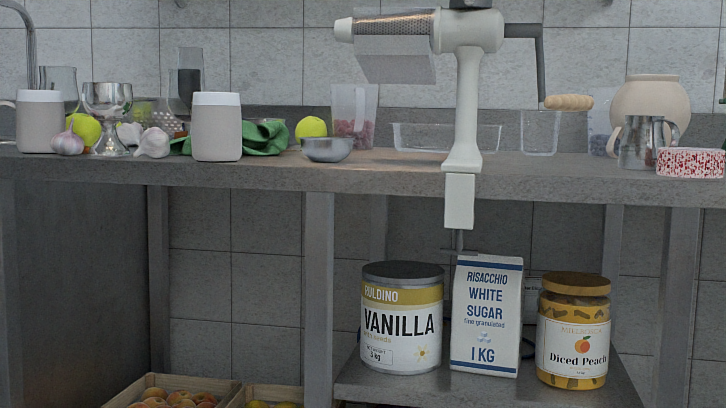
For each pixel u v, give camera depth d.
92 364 1.625
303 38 1.782
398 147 1.755
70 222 1.515
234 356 1.929
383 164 1.180
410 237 1.795
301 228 1.847
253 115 1.814
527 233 1.739
